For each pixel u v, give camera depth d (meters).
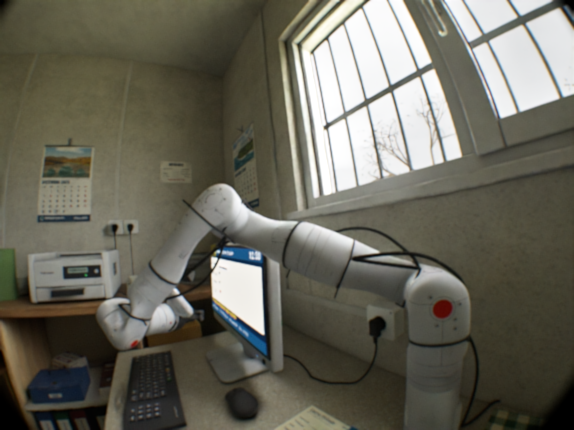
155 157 1.386
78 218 1.075
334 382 0.493
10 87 0.866
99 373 0.828
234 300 0.651
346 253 0.347
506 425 0.211
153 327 0.423
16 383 0.449
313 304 0.801
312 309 0.806
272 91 1.042
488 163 0.381
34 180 0.952
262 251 0.427
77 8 0.810
